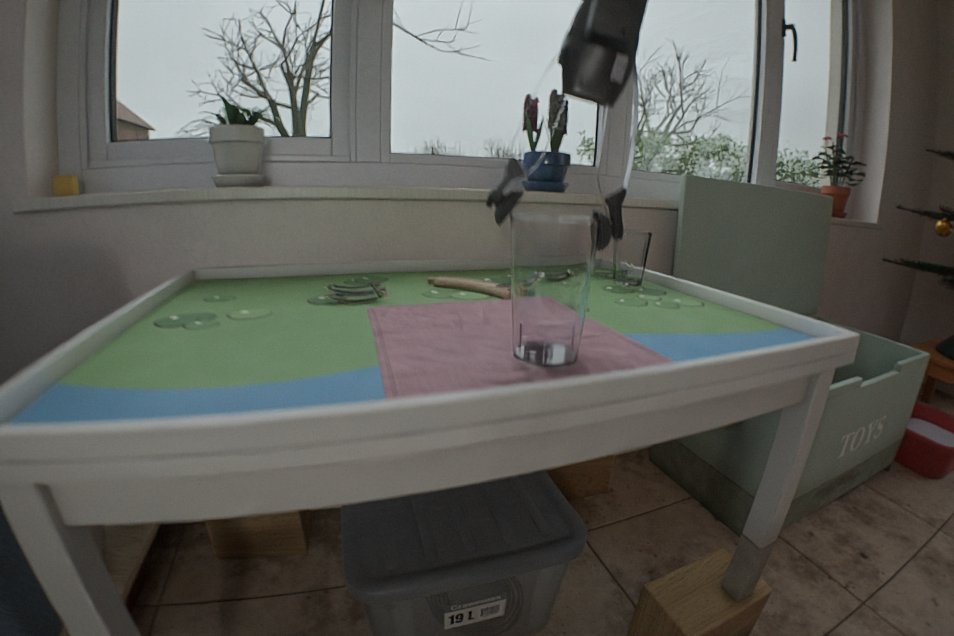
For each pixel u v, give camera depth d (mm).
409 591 515
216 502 277
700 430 422
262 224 776
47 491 230
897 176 1434
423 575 535
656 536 895
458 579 534
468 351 431
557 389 311
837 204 1336
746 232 1106
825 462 830
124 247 699
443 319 537
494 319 544
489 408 296
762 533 536
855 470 920
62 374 317
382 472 313
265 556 793
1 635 236
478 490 721
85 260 678
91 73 688
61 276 668
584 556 846
